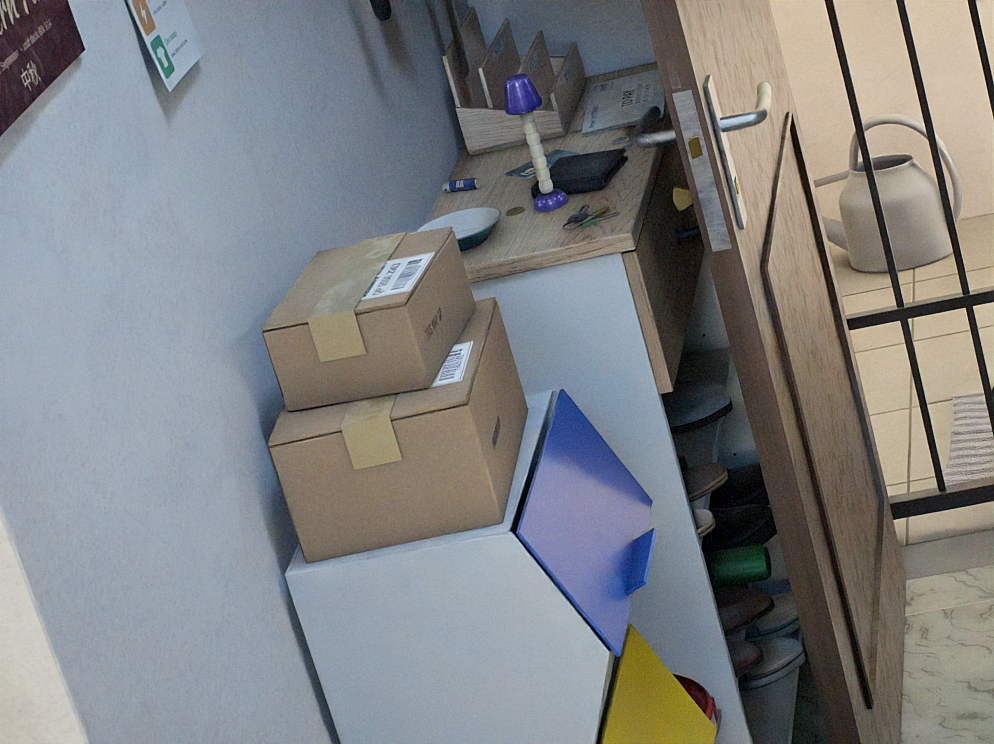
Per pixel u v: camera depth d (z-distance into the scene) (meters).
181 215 2.532
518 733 2.618
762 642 3.814
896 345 4.965
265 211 2.779
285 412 2.615
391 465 2.547
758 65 3.519
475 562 2.552
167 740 2.254
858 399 3.856
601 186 3.274
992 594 3.978
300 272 2.856
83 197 2.302
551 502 2.639
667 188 3.411
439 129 3.550
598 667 2.576
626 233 3.104
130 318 2.357
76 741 2.099
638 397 3.187
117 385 2.299
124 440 2.290
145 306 2.398
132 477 2.292
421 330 2.567
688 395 3.638
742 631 3.511
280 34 2.944
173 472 2.388
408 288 2.563
